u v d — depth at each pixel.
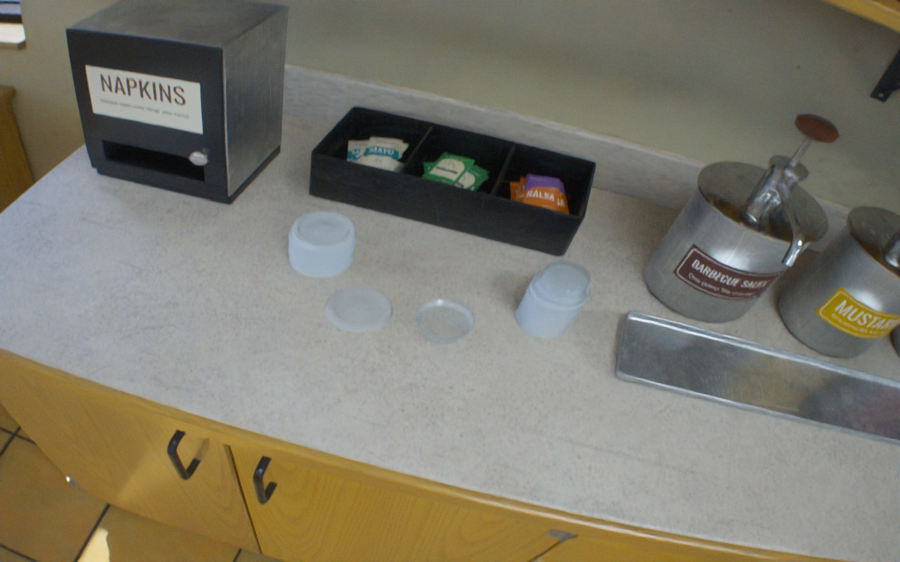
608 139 0.912
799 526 0.618
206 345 0.679
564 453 0.651
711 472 0.656
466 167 0.879
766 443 0.692
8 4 1.053
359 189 0.840
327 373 0.679
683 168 0.913
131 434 0.799
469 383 0.696
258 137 0.828
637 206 0.968
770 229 0.670
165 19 0.669
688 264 0.758
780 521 0.621
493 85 0.898
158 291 0.720
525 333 0.757
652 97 0.852
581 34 0.800
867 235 0.700
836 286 0.738
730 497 0.636
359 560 1.055
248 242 0.795
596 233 0.906
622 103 0.872
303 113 0.992
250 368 0.668
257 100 0.773
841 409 0.738
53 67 1.031
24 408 0.857
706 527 0.608
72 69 0.683
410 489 0.614
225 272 0.755
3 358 0.624
